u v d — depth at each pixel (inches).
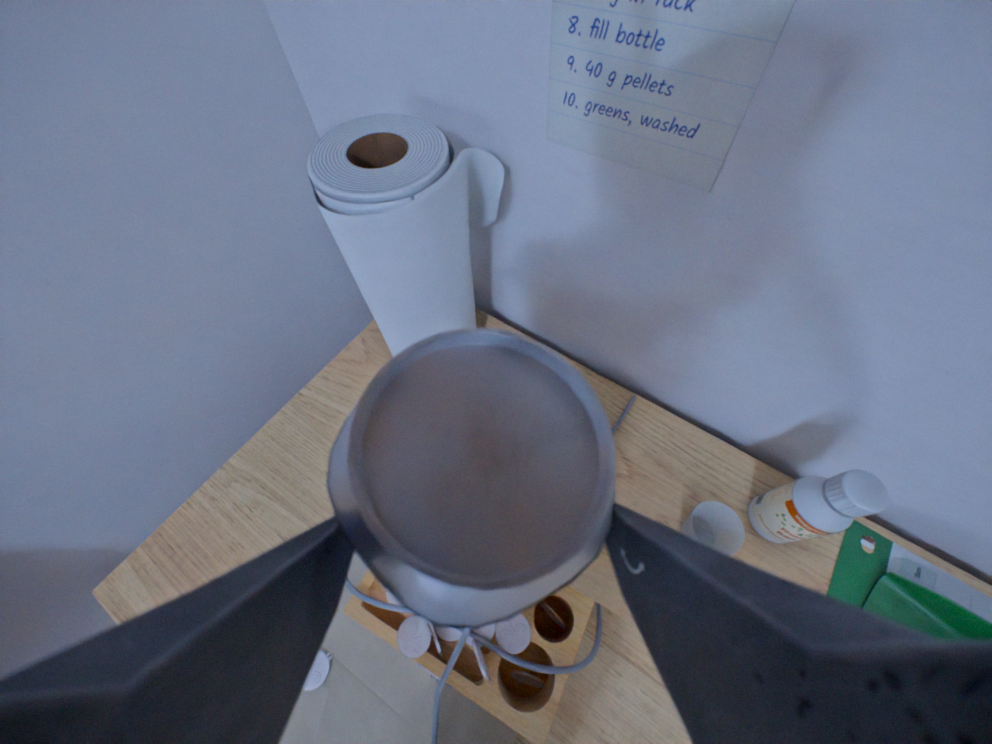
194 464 20.80
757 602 2.17
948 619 12.23
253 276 18.41
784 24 6.98
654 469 15.19
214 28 13.02
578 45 9.08
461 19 10.25
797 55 7.22
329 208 10.24
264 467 15.55
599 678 12.06
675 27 7.86
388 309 12.79
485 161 12.08
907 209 7.91
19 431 13.93
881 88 6.92
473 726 11.56
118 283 14.23
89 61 11.15
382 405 3.34
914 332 9.51
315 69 14.73
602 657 12.32
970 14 5.87
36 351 13.26
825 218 8.84
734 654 2.26
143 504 19.44
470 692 10.36
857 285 9.47
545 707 10.18
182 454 19.90
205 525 14.52
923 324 9.27
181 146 13.81
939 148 7.05
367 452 3.14
